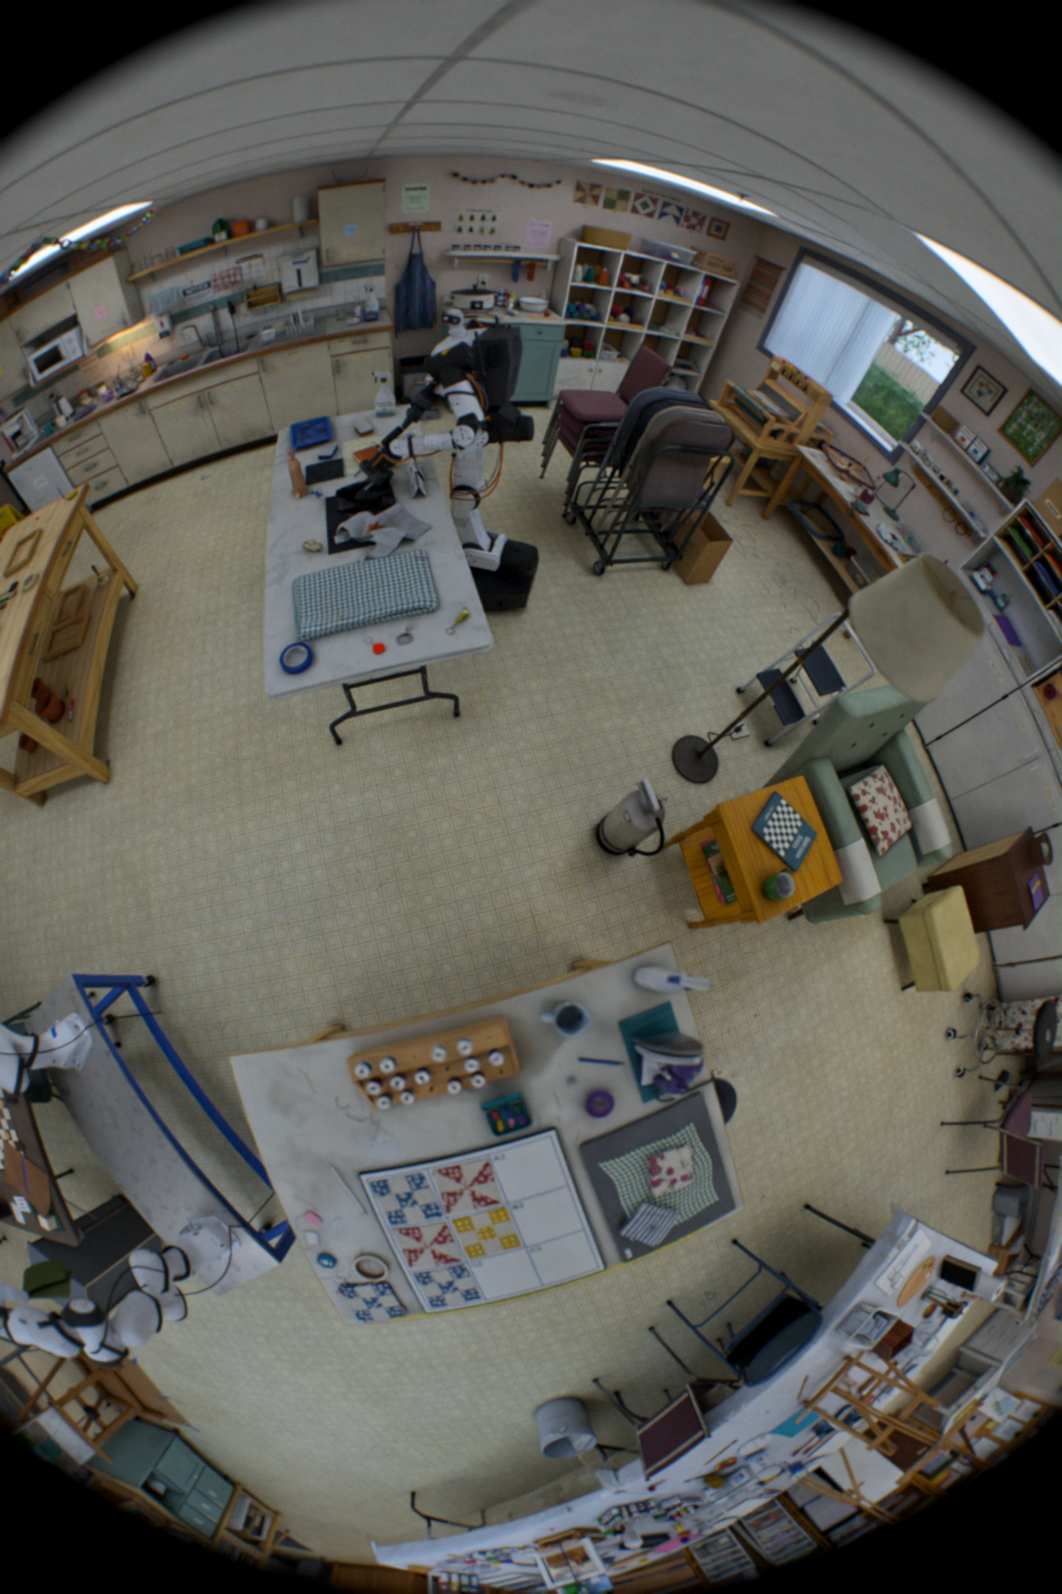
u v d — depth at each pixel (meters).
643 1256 0.827
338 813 1.972
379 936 1.818
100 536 1.795
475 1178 0.881
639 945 1.924
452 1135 0.929
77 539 1.568
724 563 2.841
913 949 1.858
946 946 1.659
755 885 1.465
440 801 2.046
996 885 1.628
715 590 2.724
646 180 1.389
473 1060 0.915
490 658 2.329
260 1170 1.227
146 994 1.559
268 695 1.353
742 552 2.923
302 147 0.514
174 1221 0.822
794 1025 1.849
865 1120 1.674
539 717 2.243
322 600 1.467
